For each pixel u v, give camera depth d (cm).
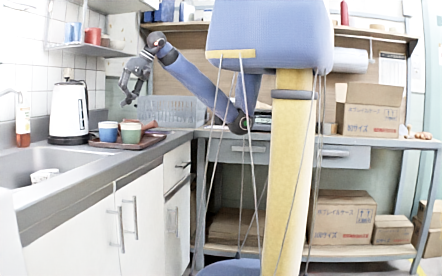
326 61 101.8
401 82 194.5
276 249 110.8
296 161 106.4
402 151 197.4
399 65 193.5
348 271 168.3
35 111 113.9
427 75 189.9
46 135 118.6
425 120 193.6
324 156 154.2
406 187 202.1
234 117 141.2
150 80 225.8
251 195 224.3
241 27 104.9
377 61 196.7
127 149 105.3
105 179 77.9
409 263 165.9
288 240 109.7
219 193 222.2
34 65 111.0
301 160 103.5
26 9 100.6
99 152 99.1
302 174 109.1
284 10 95.8
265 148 159.4
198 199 170.4
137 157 97.2
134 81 207.4
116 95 184.2
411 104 195.9
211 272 142.5
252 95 141.8
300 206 111.2
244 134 145.3
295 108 104.4
